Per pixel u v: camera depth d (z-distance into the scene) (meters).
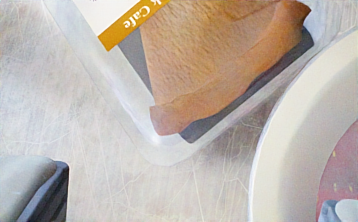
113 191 0.322
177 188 0.310
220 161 0.306
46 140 0.345
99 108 0.339
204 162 0.309
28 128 0.352
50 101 0.352
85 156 0.334
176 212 0.307
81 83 0.347
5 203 0.090
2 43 0.377
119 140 0.329
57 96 0.351
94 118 0.338
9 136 0.356
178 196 0.309
